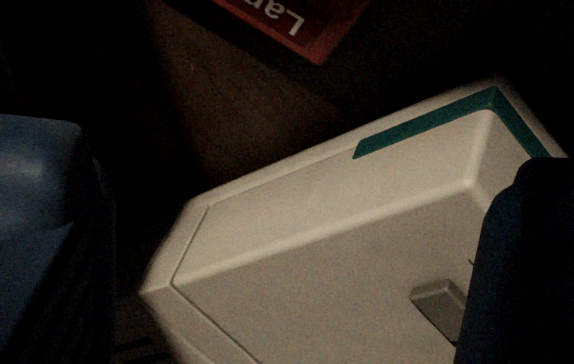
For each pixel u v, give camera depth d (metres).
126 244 0.372
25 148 0.099
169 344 0.350
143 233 0.368
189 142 0.354
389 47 0.294
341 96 0.314
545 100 0.289
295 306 0.308
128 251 0.365
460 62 0.289
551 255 0.102
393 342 0.305
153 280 0.331
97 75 0.344
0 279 0.091
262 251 0.294
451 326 0.283
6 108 0.374
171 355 0.356
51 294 0.093
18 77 0.358
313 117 0.325
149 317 0.341
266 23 0.283
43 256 0.095
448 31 0.282
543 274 0.100
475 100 0.268
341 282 0.291
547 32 0.272
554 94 0.287
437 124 0.274
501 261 0.109
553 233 0.101
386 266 0.279
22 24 0.337
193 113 0.342
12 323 0.086
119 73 0.339
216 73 0.325
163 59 0.328
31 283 0.091
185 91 0.336
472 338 0.116
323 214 0.283
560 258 0.102
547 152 0.278
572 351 0.091
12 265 0.094
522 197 0.108
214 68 0.323
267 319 0.318
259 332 0.325
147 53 0.328
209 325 0.332
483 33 0.279
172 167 0.368
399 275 0.280
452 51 0.287
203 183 0.369
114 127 0.361
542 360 0.098
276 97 0.324
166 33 0.318
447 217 0.256
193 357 0.352
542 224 0.102
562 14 0.266
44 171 0.098
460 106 0.272
